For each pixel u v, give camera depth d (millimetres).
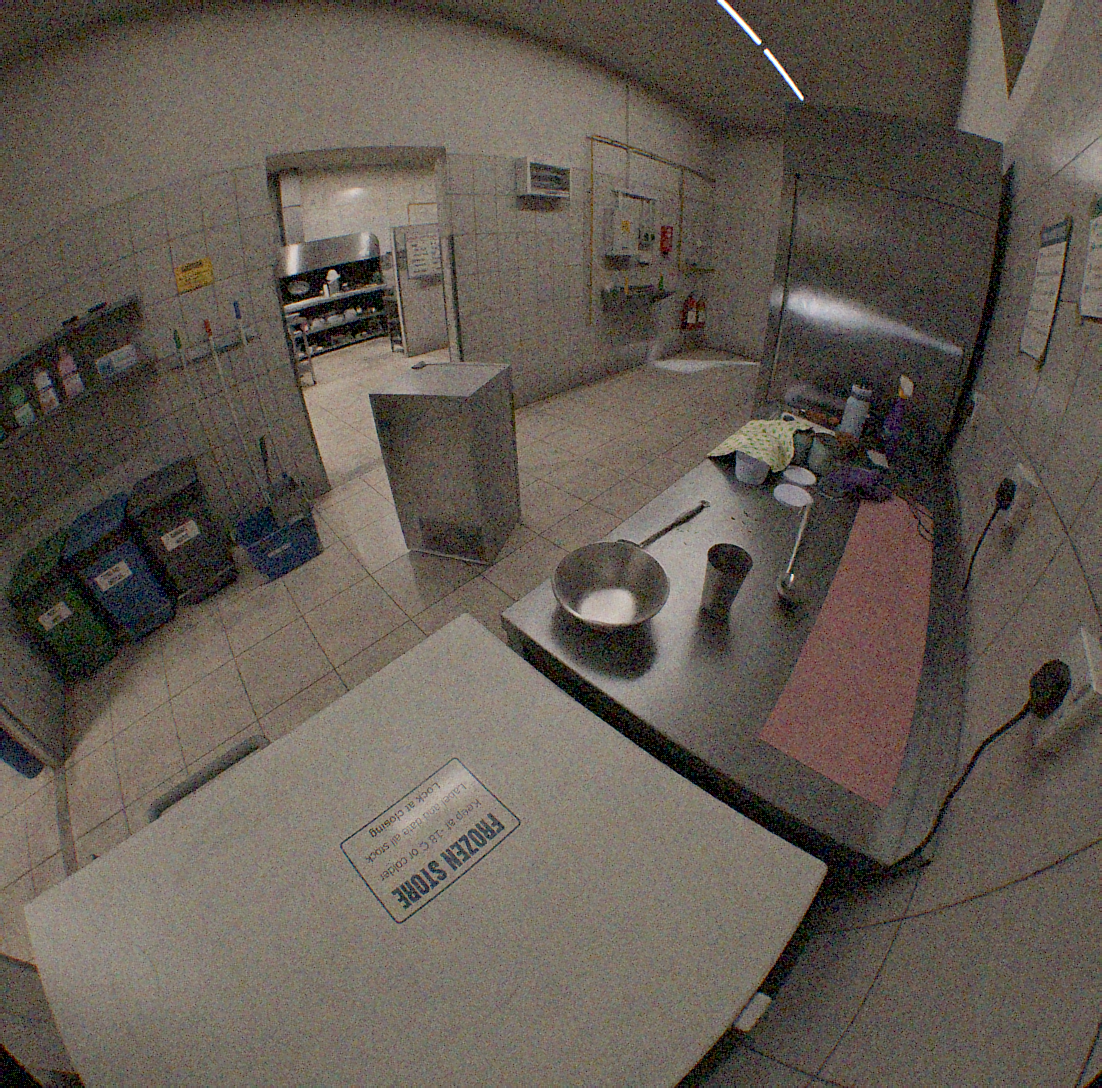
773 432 1098
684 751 480
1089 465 251
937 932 163
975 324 833
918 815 323
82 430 1203
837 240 1036
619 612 662
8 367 646
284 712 1324
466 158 2182
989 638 417
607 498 2495
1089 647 167
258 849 331
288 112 1260
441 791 434
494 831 398
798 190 1036
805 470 1030
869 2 689
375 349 5994
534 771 462
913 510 892
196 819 335
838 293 1131
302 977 217
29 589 874
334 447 3143
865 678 528
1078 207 207
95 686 1185
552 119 2424
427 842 380
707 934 290
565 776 456
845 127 784
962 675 438
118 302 1013
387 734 491
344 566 2011
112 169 739
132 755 994
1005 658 346
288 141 1369
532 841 390
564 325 3619
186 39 551
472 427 1585
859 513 880
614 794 436
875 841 332
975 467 764
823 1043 146
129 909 189
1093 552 216
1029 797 173
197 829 324
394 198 6043
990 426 706
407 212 6379
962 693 414
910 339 1025
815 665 559
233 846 323
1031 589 341
